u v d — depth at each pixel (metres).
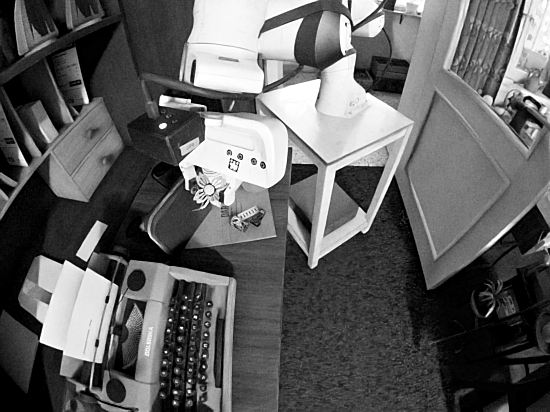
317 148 0.663
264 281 0.422
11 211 0.312
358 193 1.580
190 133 0.194
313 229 0.901
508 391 0.383
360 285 1.115
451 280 1.105
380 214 1.455
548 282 0.501
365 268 1.186
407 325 0.943
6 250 0.273
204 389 0.237
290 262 1.203
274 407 0.250
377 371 0.785
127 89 0.542
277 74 1.265
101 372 0.192
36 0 0.171
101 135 0.565
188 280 0.379
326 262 1.211
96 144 0.544
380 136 0.722
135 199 0.538
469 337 0.847
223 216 0.522
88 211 0.487
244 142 0.251
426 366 0.775
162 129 0.176
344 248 1.276
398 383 0.731
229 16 0.201
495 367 0.688
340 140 0.695
